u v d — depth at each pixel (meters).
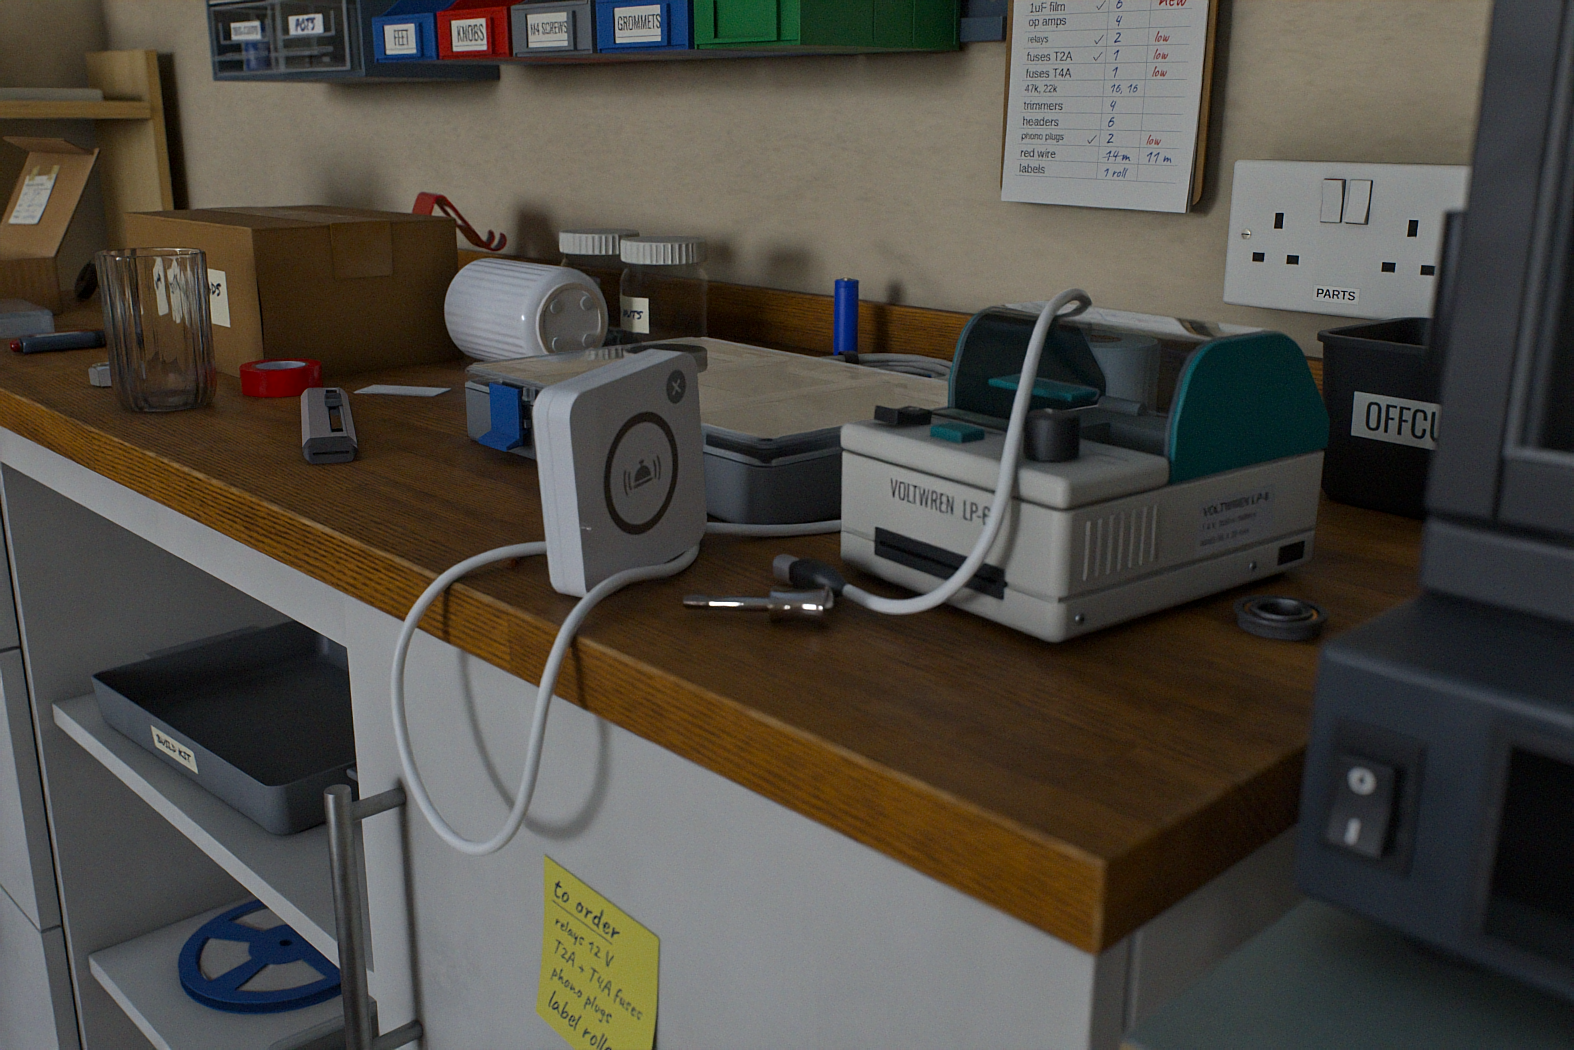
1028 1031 0.419
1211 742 0.450
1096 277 1.002
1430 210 0.791
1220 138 0.916
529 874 0.614
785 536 0.667
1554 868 0.291
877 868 0.453
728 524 0.654
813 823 0.472
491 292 1.060
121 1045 1.313
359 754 0.714
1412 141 0.831
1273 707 0.477
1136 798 0.413
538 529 0.676
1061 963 0.405
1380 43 0.834
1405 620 0.336
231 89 1.917
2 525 1.183
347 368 1.073
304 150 1.802
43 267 1.362
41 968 1.273
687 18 1.000
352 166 1.722
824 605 0.540
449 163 1.568
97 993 1.288
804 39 0.930
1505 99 0.310
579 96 1.382
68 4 2.146
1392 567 0.626
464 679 0.623
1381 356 0.692
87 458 0.903
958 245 1.084
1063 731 0.457
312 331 1.047
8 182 2.138
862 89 1.124
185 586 1.269
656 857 0.542
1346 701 0.319
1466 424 0.329
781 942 0.496
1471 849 0.305
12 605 1.182
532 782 0.532
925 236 1.106
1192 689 0.492
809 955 0.486
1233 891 0.445
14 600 1.187
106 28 2.184
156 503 0.909
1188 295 0.953
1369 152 0.850
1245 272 0.877
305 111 1.781
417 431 0.882
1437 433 0.334
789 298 1.203
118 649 1.239
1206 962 0.442
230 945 1.271
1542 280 0.321
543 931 0.612
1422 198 0.793
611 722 0.533
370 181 1.698
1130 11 0.919
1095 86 0.948
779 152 1.202
